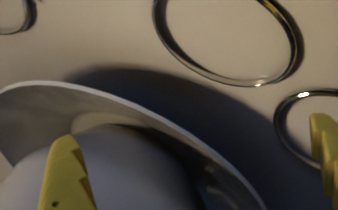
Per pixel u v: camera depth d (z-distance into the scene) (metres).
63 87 0.218
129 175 0.213
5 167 0.344
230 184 0.231
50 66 0.245
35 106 0.247
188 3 0.187
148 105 0.238
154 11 0.191
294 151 0.219
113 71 0.230
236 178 0.219
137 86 0.231
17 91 0.234
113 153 0.222
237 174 0.211
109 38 0.216
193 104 0.226
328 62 0.182
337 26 0.170
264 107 0.210
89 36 0.220
